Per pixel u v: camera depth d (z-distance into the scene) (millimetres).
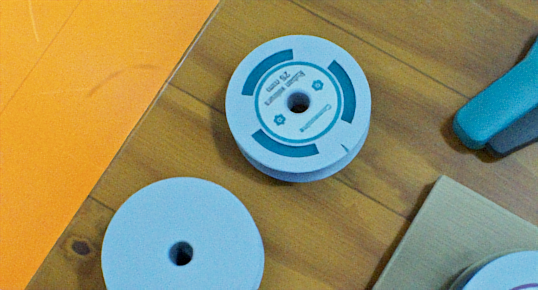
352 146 659
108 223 680
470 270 622
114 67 1516
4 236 1456
